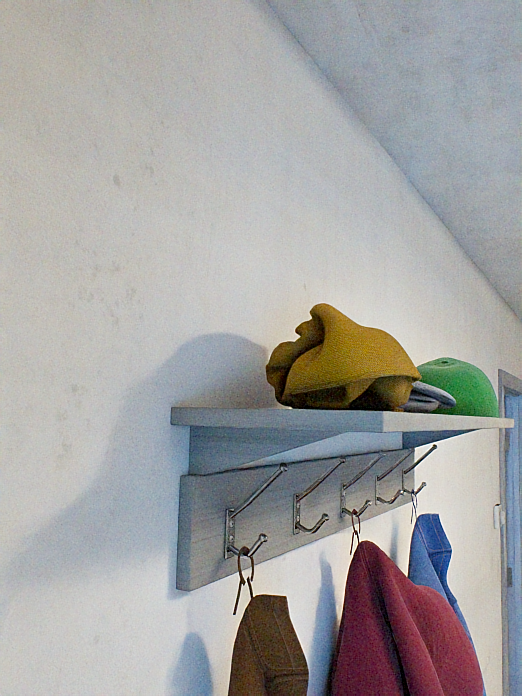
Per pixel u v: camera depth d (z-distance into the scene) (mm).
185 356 655
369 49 943
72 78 524
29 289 478
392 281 1318
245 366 765
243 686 618
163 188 630
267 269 823
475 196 1551
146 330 600
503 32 894
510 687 3274
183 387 650
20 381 468
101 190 551
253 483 737
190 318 665
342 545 1028
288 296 876
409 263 1440
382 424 528
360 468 1060
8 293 461
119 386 564
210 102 712
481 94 1065
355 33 905
